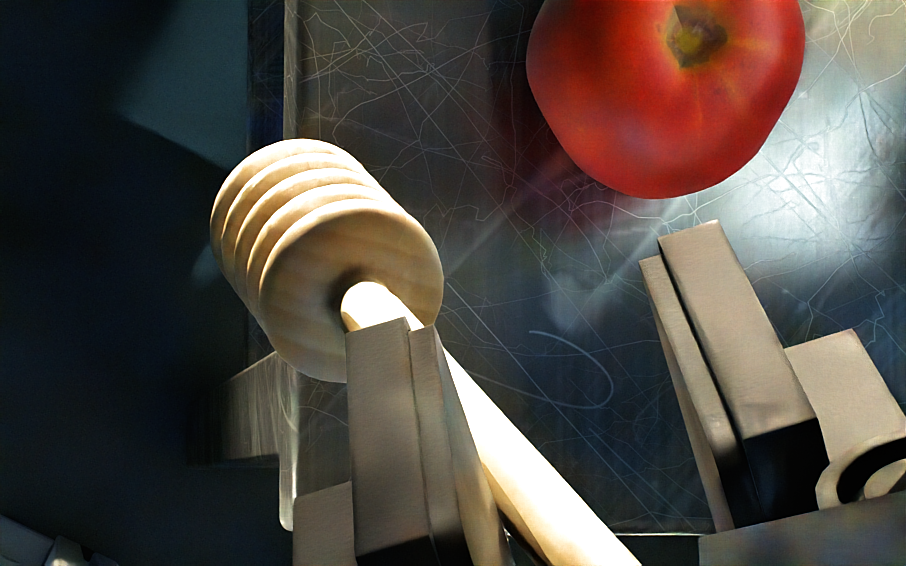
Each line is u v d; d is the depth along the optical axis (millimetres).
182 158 1377
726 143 497
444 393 167
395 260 233
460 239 535
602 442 537
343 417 526
